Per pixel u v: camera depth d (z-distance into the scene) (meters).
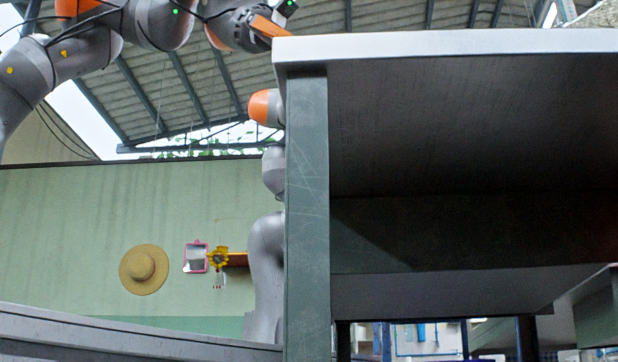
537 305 1.012
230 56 6.986
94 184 4.030
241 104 8.031
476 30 0.482
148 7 1.201
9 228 3.948
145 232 3.854
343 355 1.388
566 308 1.730
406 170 0.692
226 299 3.629
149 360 1.488
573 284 0.853
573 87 0.515
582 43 0.470
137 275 3.621
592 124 0.582
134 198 3.961
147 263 3.644
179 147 7.938
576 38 0.472
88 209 3.956
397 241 0.746
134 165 4.063
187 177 3.991
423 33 0.485
